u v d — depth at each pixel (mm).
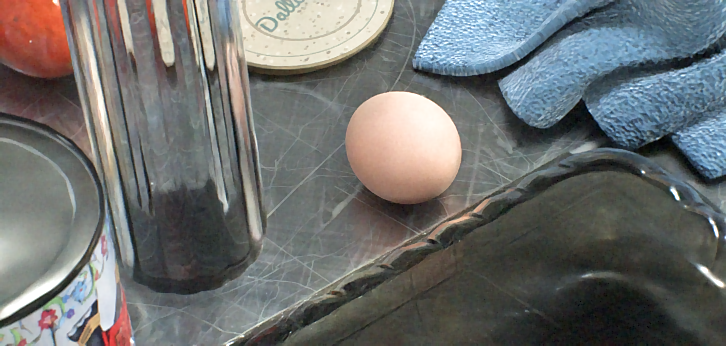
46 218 667
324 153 895
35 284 646
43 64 909
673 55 881
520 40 927
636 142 876
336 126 907
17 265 653
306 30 941
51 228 664
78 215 666
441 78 925
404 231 860
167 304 839
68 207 670
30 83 938
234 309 835
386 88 922
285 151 898
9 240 661
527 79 888
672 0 870
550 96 878
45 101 929
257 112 916
